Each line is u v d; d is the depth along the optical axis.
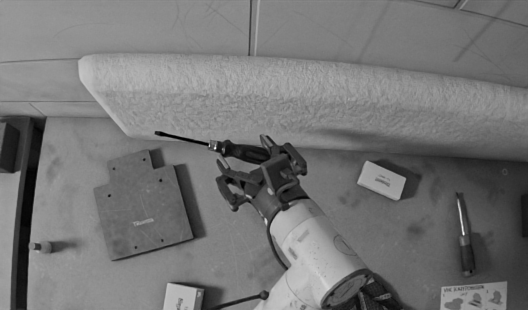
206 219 0.878
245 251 0.865
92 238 0.857
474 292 0.855
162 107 0.711
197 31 0.552
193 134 0.861
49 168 0.889
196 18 0.519
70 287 0.829
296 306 0.524
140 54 0.615
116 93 0.651
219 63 0.619
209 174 0.900
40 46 0.579
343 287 0.495
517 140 0.770
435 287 0.857
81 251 0.849
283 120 0.753
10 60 0.620
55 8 0.479
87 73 0.621
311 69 0.622
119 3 0.480
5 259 0.833
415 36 0.524
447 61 0.581
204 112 0.729
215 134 0.855
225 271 0.854
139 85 0.632
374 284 0.844
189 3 0.484
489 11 0.437
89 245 0.853
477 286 0.858
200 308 0.812
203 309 0.833
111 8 0.490
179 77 0.624
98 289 0.832
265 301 0.565
